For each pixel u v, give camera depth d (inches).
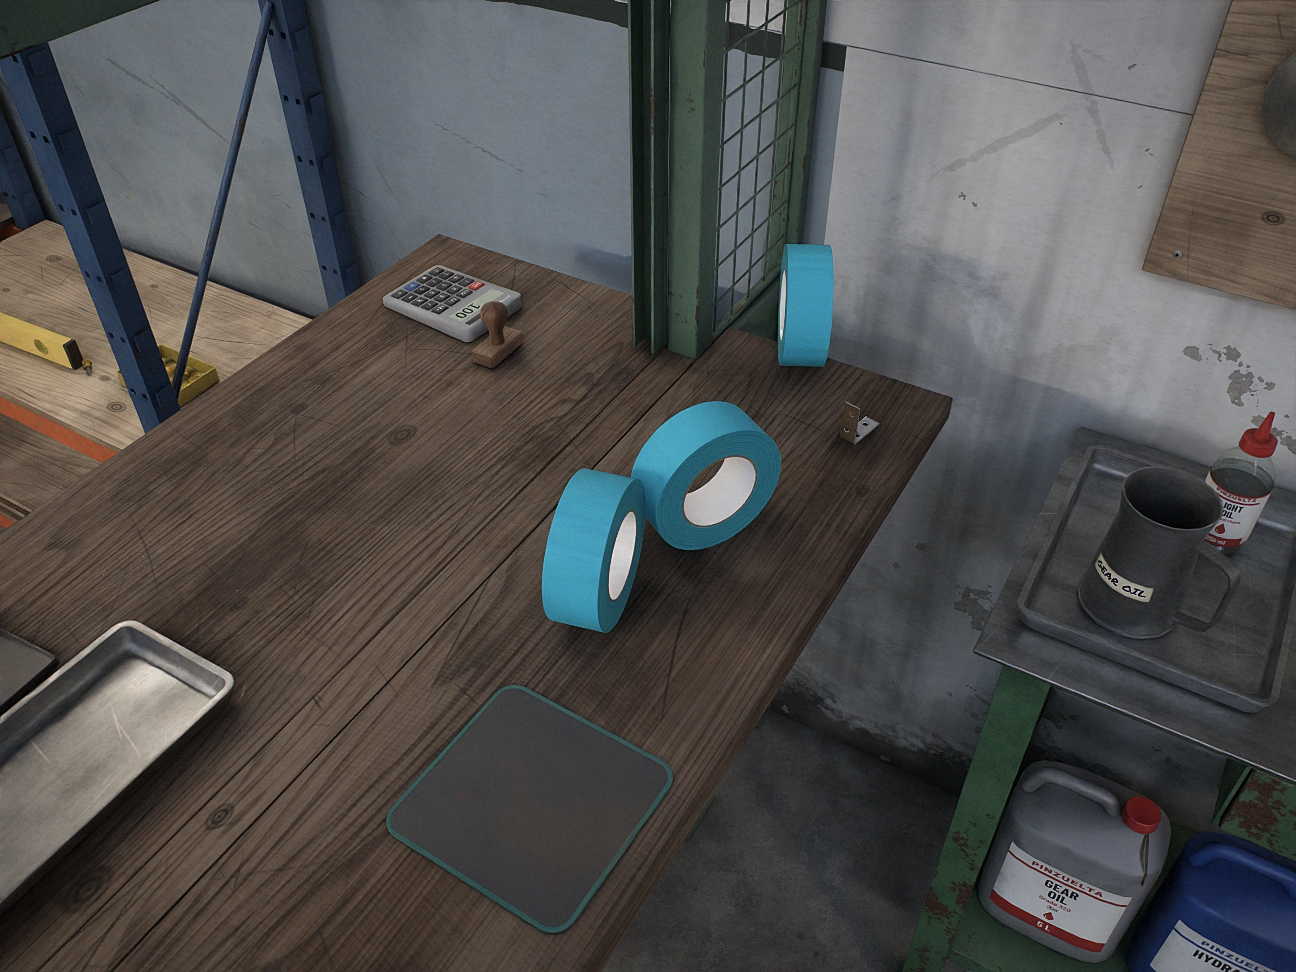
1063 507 48.57
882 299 56.83
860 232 55.21
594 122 59.66
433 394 48.25
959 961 60.65
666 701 35.97
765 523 42.17
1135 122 45.59
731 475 41.34
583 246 65.30
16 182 90.69
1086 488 51.05
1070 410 54.97
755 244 58.90
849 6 48.88
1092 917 56.82
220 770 34.06
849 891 72.11
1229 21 41.10
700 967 68.41
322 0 64.59
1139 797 54.60
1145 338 50.79
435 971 29.41
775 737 81.04
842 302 58.20
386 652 37.51
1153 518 44.63
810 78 50.95
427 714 35.60
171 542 41.47
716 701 35.96
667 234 47.03
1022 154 48.76
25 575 40.22
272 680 36.64
